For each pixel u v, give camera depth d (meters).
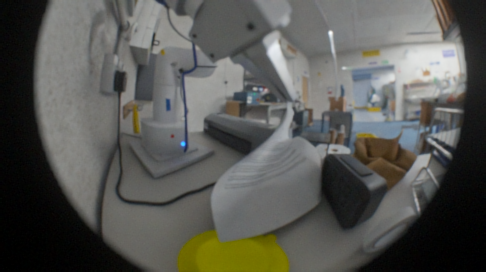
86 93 0.091
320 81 5.426
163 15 1.567
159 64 0.261
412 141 0.935
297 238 0.063
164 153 0.222
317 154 0.202
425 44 1.533
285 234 0.074
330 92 5.031
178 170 0.204
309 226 0.079
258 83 3.015
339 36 3.589
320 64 5.499
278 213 0.100
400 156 0.102
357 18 2.403
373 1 1.602
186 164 0.228
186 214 0.096
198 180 0.186
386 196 0.062
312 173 0.161
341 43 4.071
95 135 0.107
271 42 0.112
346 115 1.455
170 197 0.120
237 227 0.080
